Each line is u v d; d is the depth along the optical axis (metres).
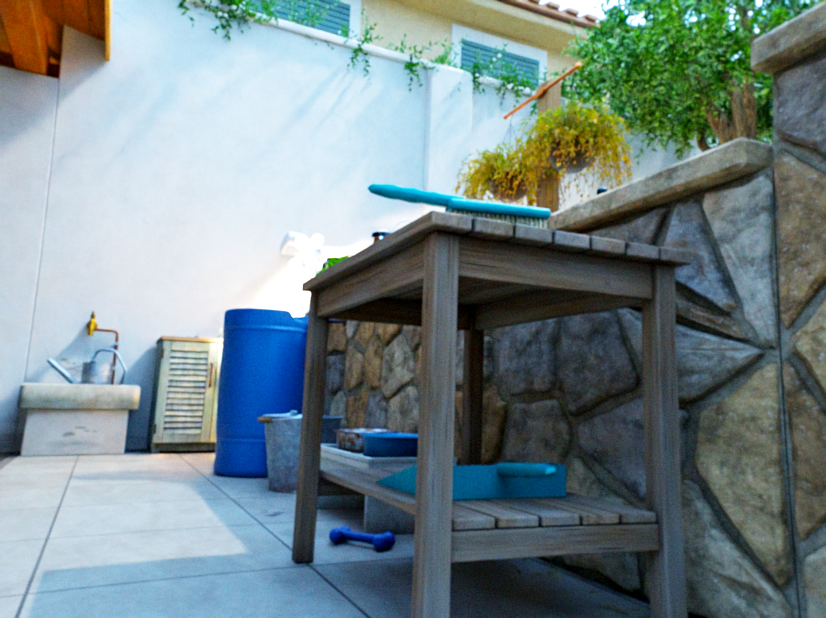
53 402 3.393
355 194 4.637
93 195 3.948
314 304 1.368
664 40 4.130
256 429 2.620
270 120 4.445
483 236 0.889
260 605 1.044
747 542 0.979
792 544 0.920
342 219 4.574
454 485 0.997
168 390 3.615
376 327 2.414
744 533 0.966
